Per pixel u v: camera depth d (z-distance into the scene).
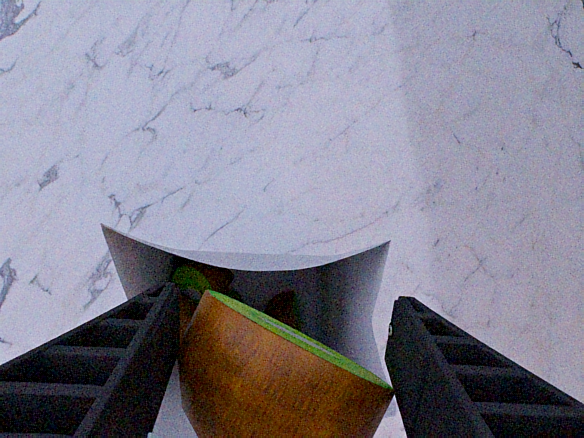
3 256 0.477
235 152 0.520
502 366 0.091
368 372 0.125
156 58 0.528
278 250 0.507
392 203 0.529
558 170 0.557
